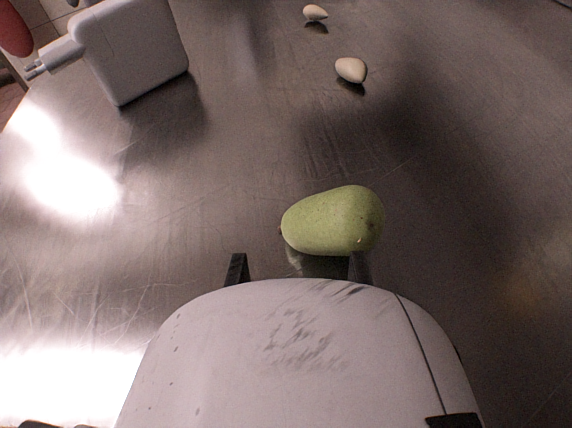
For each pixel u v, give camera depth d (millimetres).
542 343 92
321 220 100
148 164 169
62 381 106
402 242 123
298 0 281
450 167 141
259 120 177
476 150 145
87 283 131
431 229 125
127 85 197
